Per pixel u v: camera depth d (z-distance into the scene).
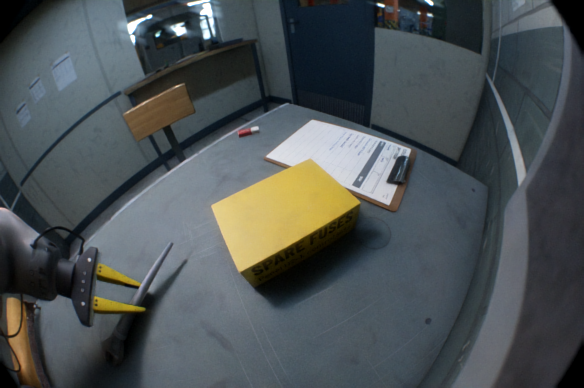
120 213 0.433
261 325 0.244
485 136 0.525
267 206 0.300
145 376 0.180
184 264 0.320
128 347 0.211
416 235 0.300
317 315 0.246
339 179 0.404
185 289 0.288
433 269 0.255
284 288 0.278
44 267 0.124
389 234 0.311
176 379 0.185
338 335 0.223
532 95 0.136
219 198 0.418
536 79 0.109
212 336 0.235
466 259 0.249
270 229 0.272
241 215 0.294
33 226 0.792
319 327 0.234
